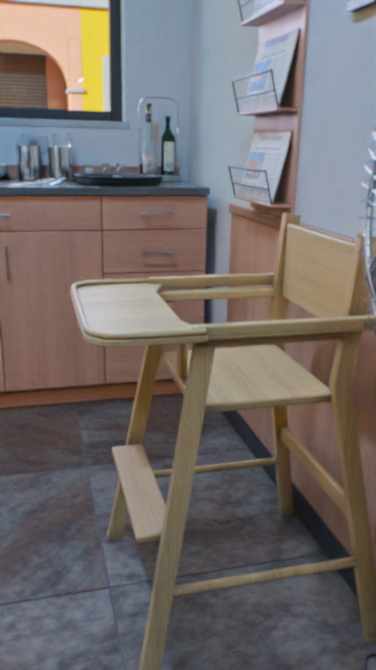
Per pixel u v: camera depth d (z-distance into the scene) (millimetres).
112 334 1008
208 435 2271
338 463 1526
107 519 1749
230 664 1268
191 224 2364
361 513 1258
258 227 1971
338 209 1466
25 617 1382
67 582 1495
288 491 1746
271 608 1424
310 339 1135
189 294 1418
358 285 1129
